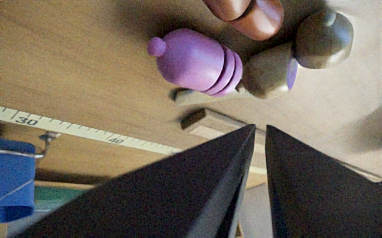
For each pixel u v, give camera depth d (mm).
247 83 236
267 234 3407
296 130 430
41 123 274
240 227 3491
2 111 245
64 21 178
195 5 188
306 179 50
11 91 226
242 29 177
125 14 183
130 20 188
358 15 229
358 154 645
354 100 375
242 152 70
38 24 177
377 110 424
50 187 1813
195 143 396
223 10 159
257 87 230
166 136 357
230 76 205
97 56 211
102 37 196
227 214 70
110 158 1956
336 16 197
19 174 1214
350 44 200
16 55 195
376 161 754
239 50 237
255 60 228
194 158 60
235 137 76
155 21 193
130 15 184
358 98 372
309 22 204
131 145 359
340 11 220
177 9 188
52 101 248
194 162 58
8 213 1352
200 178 50
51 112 262
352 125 461
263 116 362
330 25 194
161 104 288
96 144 1726
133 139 345
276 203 71
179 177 50
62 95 243
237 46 232
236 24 172
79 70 220
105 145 1763
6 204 1117
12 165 1210
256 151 441
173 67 184
